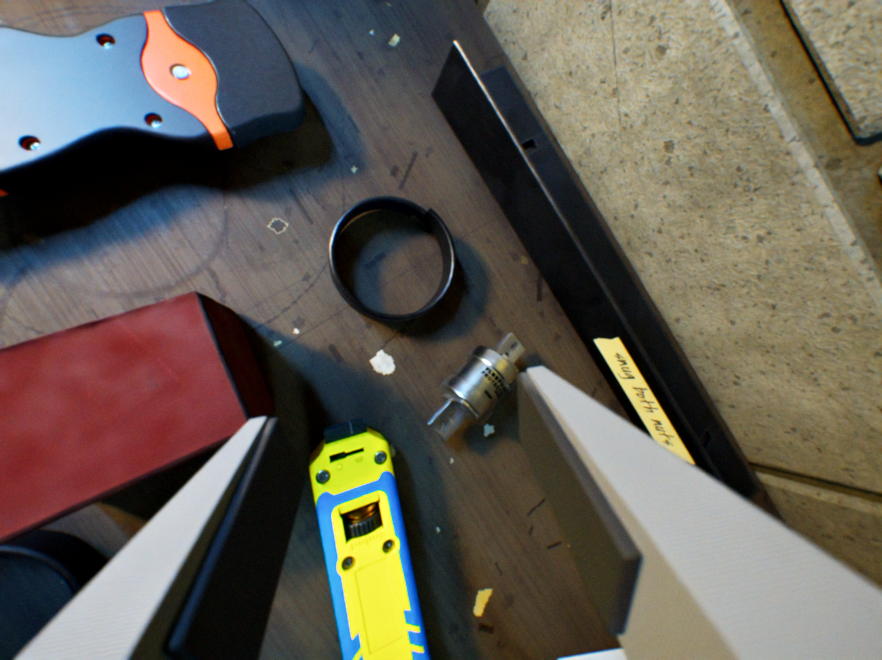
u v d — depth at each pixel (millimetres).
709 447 231
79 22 151
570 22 193
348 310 171
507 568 177
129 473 94
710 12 148
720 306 210
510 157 180
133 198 148
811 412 200
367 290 175
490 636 169
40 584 122
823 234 156
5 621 117
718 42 150
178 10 145
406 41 205
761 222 172
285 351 159
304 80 181
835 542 232
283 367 157
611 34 181
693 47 158
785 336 190
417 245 188
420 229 190
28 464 88
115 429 94
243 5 154
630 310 227
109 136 132
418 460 171
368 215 181
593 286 181
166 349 101
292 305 162
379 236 182
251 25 154
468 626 167
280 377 156
